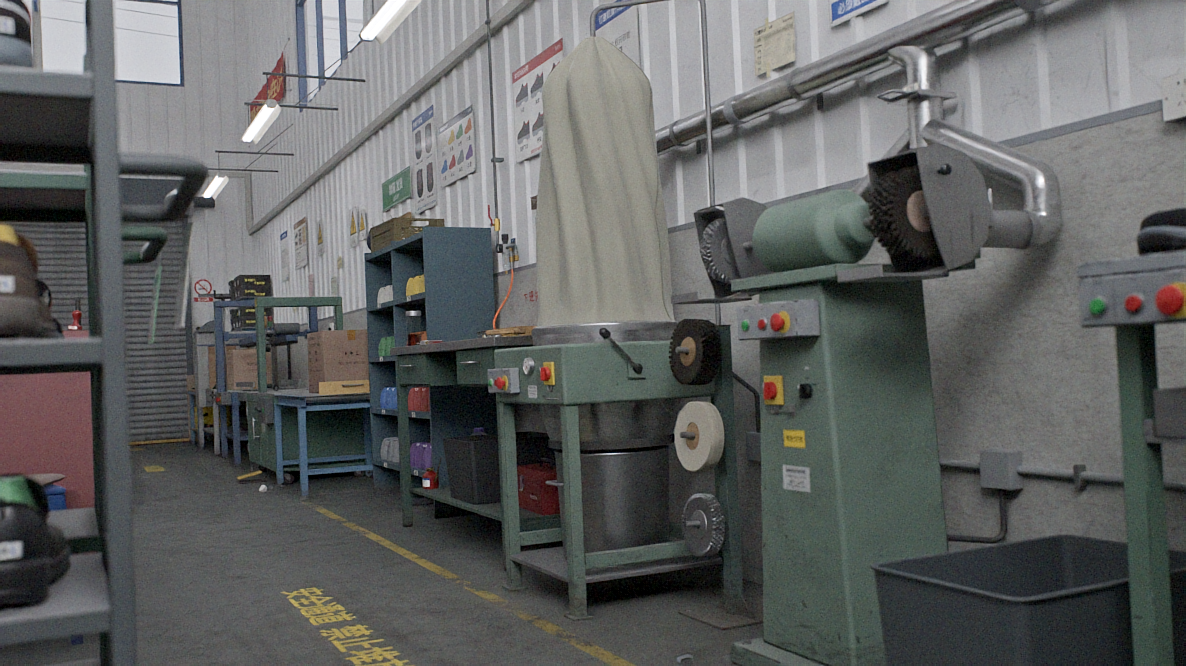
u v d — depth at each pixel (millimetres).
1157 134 2146
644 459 3295
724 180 3598
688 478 3835
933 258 2237
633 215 3363
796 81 3024
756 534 3460
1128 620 1708
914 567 1947
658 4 3961
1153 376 1588
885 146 2886
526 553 3546
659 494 3338
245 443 11735
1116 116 2227
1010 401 2504
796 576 2432
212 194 10876
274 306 7743
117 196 1208
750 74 3443
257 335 7710
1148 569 1574
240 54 12917
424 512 5504
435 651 2806
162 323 12358
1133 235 2201
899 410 2383
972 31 2481
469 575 3801
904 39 2631
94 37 1204
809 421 2371
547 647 2796
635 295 3279
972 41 2586
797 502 2420
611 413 3230
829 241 2326
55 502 3063
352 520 5329
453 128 6035
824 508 2333
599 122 3300
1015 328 2484
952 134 2516
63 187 1754
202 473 8308
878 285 2393
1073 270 2335
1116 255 2238
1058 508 2390
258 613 3346
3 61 1216
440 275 5314
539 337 3352
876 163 2209
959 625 1719
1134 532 1593
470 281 5381
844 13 2988
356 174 8184
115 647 1188
